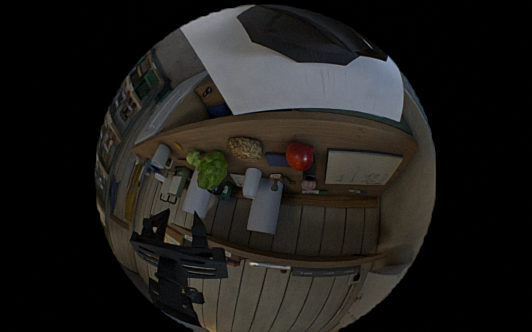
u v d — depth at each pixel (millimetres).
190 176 730
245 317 441
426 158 133
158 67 693
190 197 596
